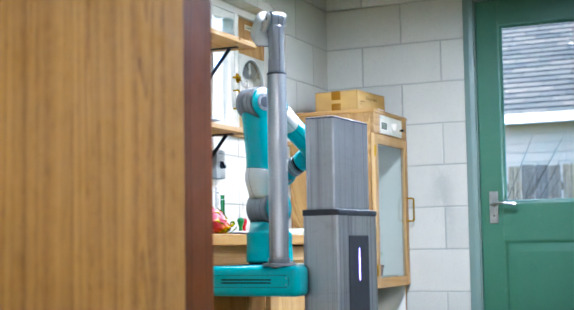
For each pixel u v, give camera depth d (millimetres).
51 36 1253
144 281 1375
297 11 5191
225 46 4210
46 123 1238
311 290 2818
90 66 1309
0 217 1169
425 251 5216
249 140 2997
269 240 2819
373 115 4869
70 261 1259
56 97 1255
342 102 5014
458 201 5165
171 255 1427
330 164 2831
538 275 4990
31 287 1203
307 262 2829
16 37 1205
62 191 1255
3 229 1172
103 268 1309
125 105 1362
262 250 2964
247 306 3613
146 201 1388
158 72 1425
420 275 5219
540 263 4990
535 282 4993
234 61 4737
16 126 1197
